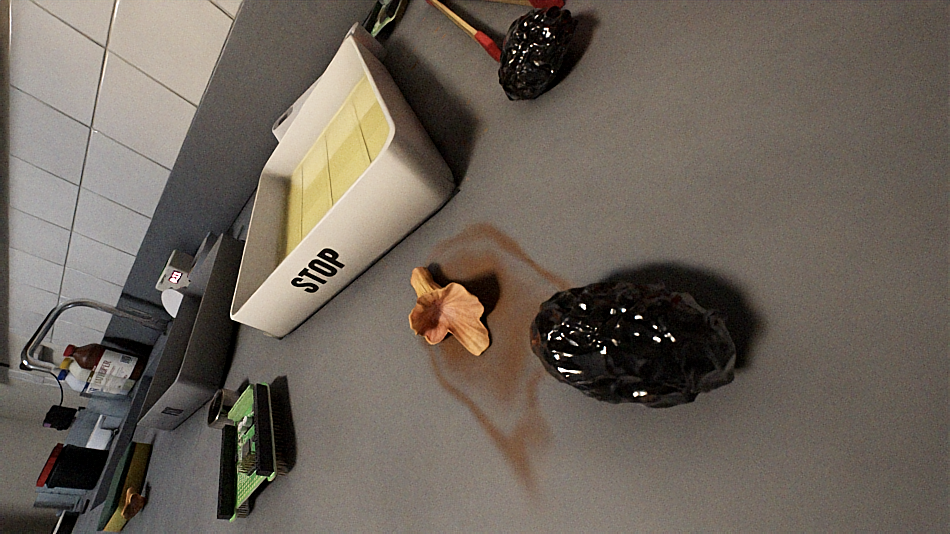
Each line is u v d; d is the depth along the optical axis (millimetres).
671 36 103
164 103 554
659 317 62
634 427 74
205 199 681
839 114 68
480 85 175
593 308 69
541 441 88
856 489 51
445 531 99
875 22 69
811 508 53
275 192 379
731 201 76
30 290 926
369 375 155
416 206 156
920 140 59
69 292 934
